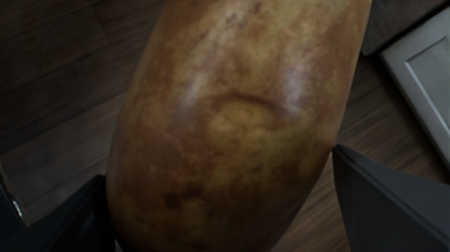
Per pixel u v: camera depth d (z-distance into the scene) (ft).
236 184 0.351
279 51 0.344
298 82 0.354
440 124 5.566
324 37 0.363
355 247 0.432
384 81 6.026
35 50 3.911
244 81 0.339
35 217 3.551
